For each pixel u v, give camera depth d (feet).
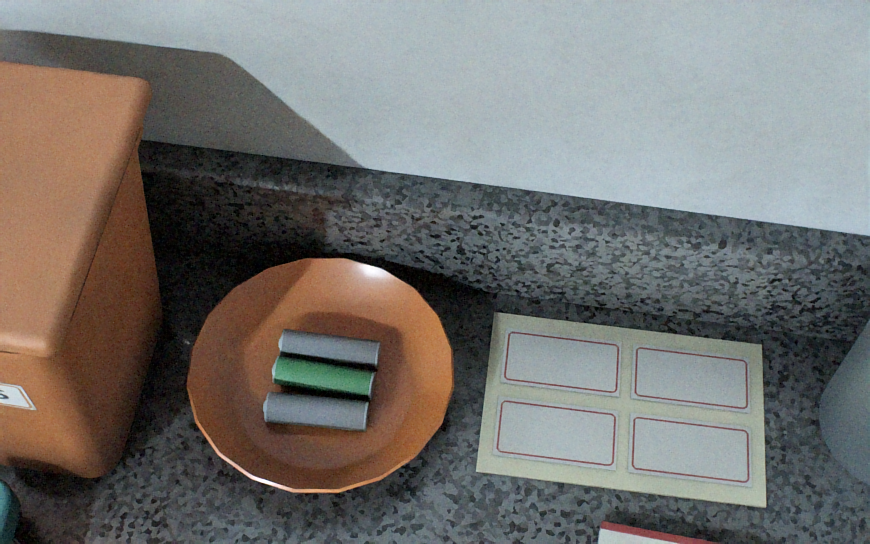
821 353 1.988
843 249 1.827
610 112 1.701
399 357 1.947
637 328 2.007
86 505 1.808
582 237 1.859
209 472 1.844
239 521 1.801
